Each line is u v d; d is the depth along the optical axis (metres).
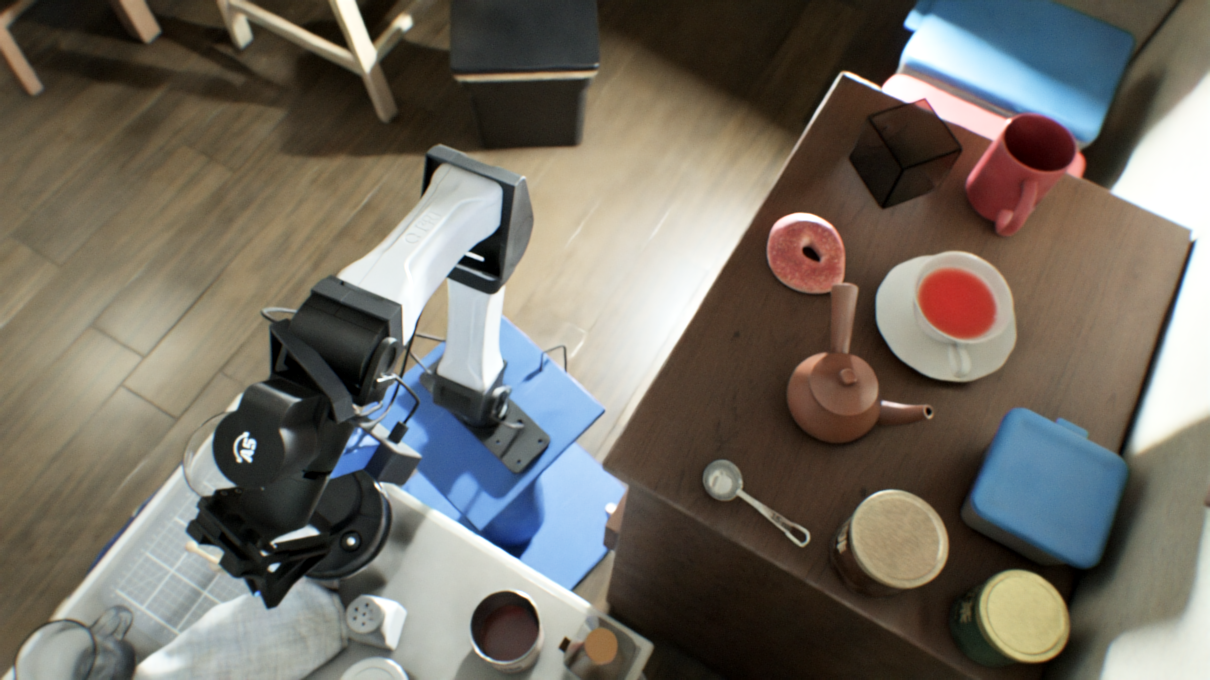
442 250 0.753
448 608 1.030
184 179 2.014
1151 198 1.258
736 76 2.193
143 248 1.934
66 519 1.677
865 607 0.820
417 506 1.082
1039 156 0.993
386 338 0.681
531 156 2.070
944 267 0.920
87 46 2.173
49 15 2.212
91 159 2.032
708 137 2.109
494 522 1.498
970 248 0.992
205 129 2.076
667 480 0.866
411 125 2.098
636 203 2.022
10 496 1.692
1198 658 0.604
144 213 1.972
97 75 2.135
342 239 1.958
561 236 1.978
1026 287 0.972
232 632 1.000
